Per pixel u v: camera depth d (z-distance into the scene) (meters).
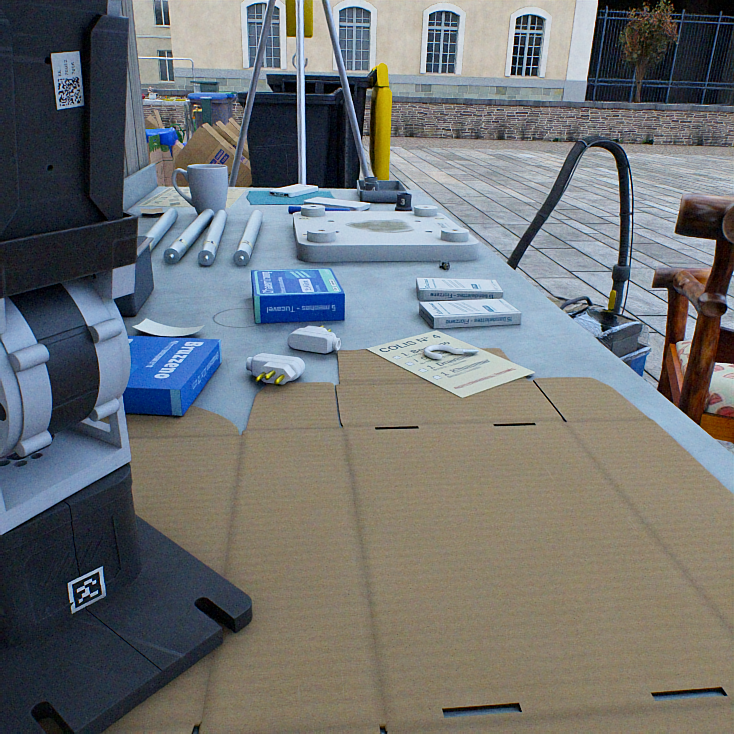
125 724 0.292
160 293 0.892
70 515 0.316
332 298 0.795
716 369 1.453
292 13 2.138
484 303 0.840
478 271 1.045
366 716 0.299
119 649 0.316
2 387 0.258
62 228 0.264
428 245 1.087
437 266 1.067
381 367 0.670
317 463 0.497
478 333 0.780
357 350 0.711
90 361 0.290
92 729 0.282
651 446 0.535
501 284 0.979
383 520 0.434
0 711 0.283
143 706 0.300
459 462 0.504
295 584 0.376
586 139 1.913
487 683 0.317
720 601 0.373
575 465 0.505
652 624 0.355
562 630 0.350
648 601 0.371
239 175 5.052
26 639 0.317
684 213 1.167
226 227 1.307
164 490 0.459
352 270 1.030
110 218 0.279
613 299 2.308
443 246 1.092
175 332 0.751
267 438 0.530
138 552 0.362
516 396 0.615
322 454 0.509
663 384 1.796
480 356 0.703
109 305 0.302
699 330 1.284
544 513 0.446
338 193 1.757
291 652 0.331
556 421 0.571
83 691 0.294
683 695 0.317
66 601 0.329
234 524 0.426
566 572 0.392
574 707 0.306
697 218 1.160
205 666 0.322
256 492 0.460
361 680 0.317
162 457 0.499
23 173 0.239
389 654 0.332
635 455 0.521
